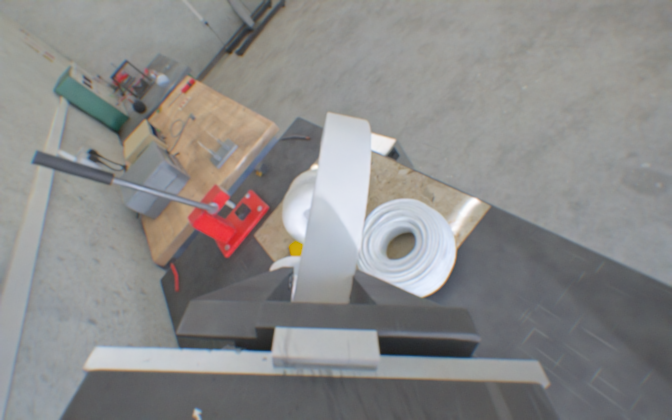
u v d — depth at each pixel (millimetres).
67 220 959
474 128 1674
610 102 1359
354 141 167
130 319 788
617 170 1221
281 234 796
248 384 65
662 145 1181
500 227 516
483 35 1974
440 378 68
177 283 936
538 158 1411
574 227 1207
